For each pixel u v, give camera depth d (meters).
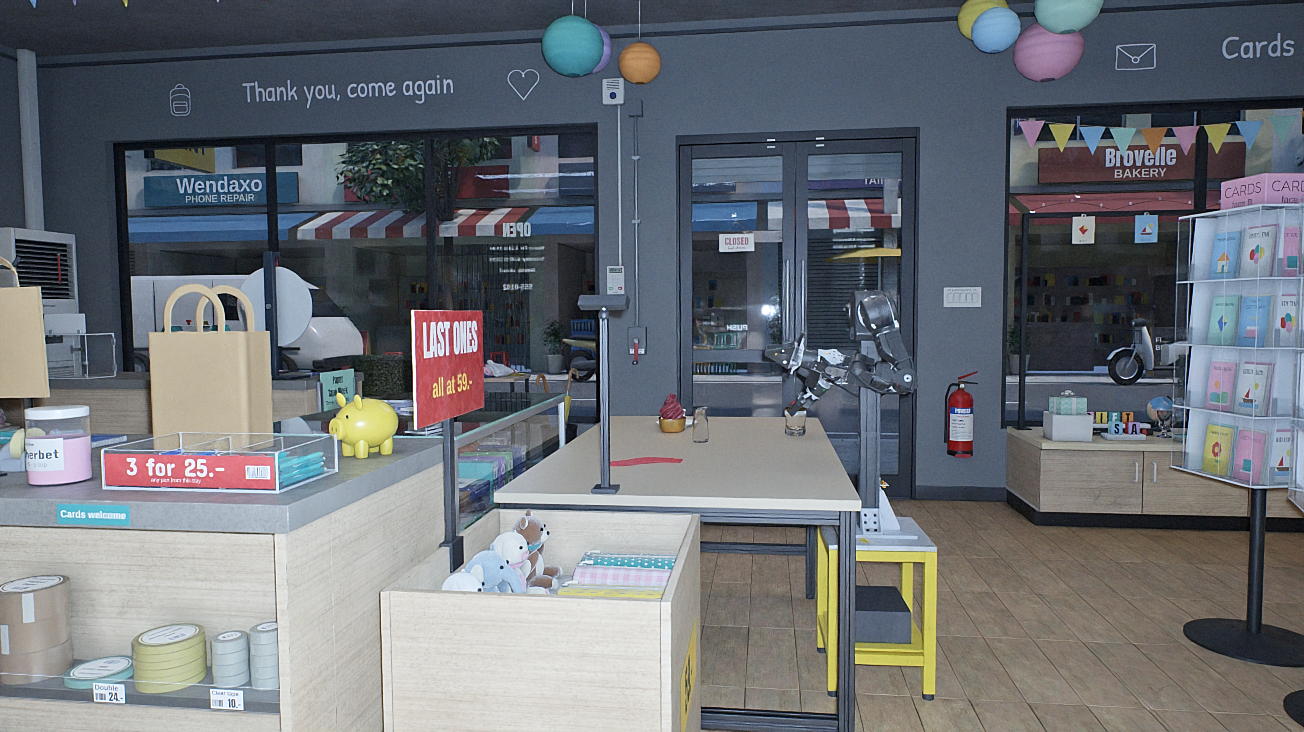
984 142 5.041
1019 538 4.313
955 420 5.011
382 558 1.518
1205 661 2.787
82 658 1.399
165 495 1.272
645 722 1.266
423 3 4.901
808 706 2.488
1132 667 2.745
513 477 5.172
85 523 1.243
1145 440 4.511
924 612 2.505
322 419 2.330
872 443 2.637
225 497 1.255
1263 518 2.896
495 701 1.296
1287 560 3.903
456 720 1.307
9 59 5.642
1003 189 5.043
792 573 3.760
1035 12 4.134
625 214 5.361
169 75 5.725
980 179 5.057
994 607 3.309
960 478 5.180
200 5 4.908
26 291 1.425
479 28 5.335
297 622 1.243
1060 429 4.497
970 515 4.807
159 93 5.743
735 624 3.148
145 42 5.562
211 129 5.708
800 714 1.985
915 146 5.123
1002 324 5.091
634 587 1.546
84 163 5.851
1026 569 3.794
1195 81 4.865
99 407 3.666
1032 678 2.668
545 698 1.285
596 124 5.413
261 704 1.242
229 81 5.669
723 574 3.752
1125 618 3.181
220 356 1.662
